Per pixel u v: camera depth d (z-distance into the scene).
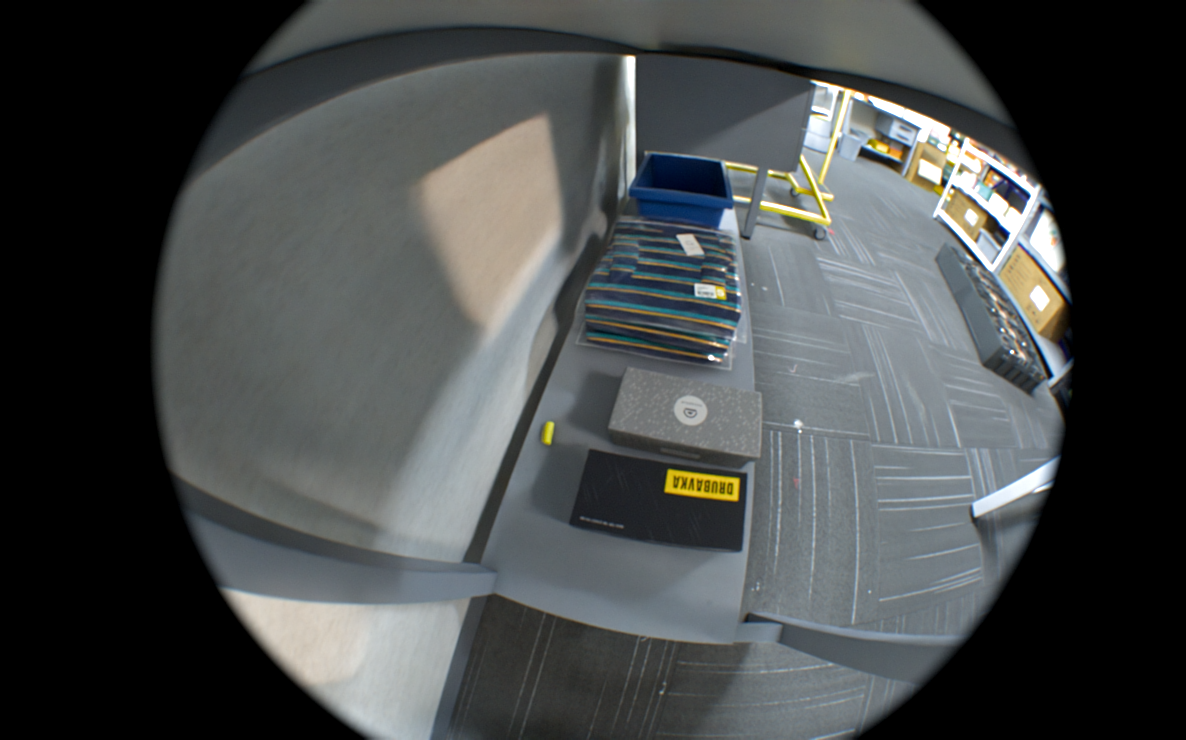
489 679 0.372
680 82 0.570
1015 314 0.779
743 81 0.525
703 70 0.531
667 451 0.492
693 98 0.594
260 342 0.127
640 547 0.416
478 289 0.406
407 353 0.291
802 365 0.852
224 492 0.087
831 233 1.261
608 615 0.348
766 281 1.104
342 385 0.209
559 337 0.776
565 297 0.770
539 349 0.662
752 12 0.130
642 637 0.448
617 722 0.318
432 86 0.216
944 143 2.075
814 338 0.918
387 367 0.264
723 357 0.639
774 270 1.150
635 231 0.732
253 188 0.096
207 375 0.084
